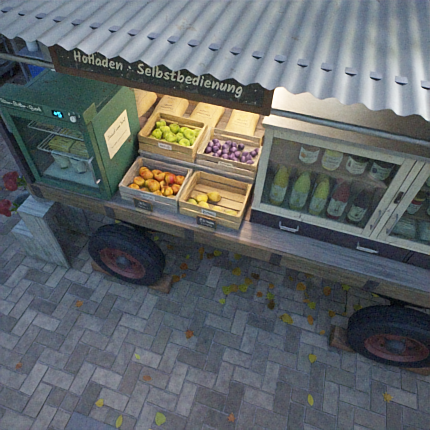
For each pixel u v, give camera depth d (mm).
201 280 2906
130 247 2405
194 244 3139
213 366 2470
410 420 2290
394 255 1842
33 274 2893
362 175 1623
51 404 2287
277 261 1929
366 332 2226
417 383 2438
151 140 2087
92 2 1367
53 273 2905
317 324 2693
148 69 1281
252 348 2558
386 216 1665
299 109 1558
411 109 969
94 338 2569
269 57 1122
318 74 1078
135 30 1237
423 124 1513
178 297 2801
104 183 1937
